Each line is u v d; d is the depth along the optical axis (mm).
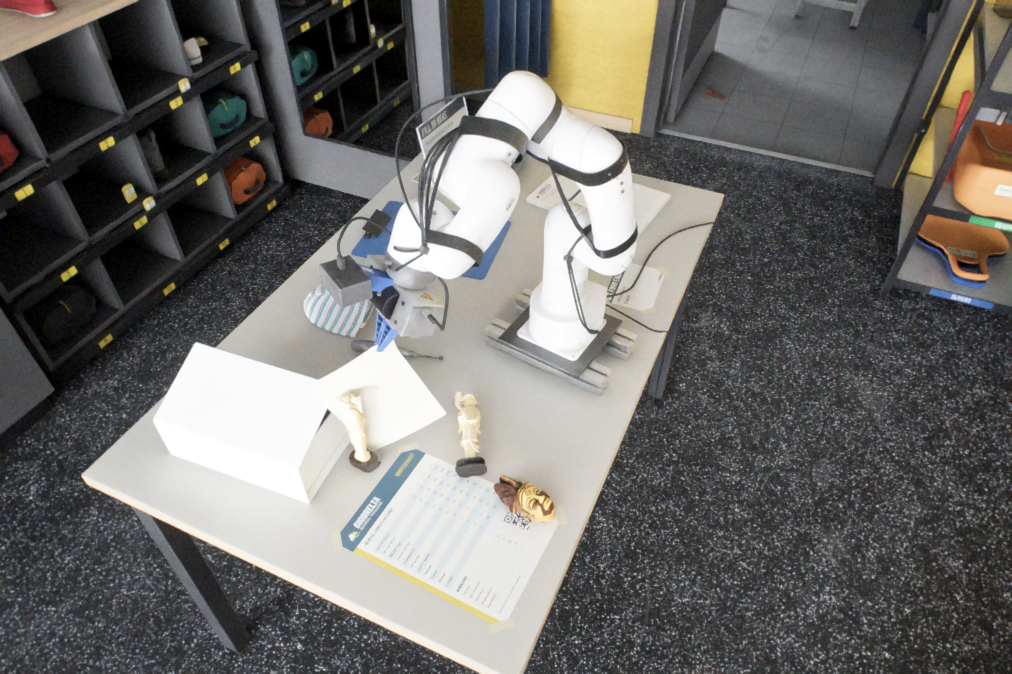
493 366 1373
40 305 2267
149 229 2562
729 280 2709
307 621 1768
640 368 1369
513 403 1307
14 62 2201
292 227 2958
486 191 920
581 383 1323
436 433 1257
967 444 2155
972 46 2706
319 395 1097
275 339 1427
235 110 2685
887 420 2221
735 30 4448
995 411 2247
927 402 2274
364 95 2637
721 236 2909
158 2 2242
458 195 947
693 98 3787
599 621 1767
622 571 1862
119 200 2377
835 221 2983
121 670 1684
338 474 1196
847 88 3869
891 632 1746
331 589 1051
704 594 1817
